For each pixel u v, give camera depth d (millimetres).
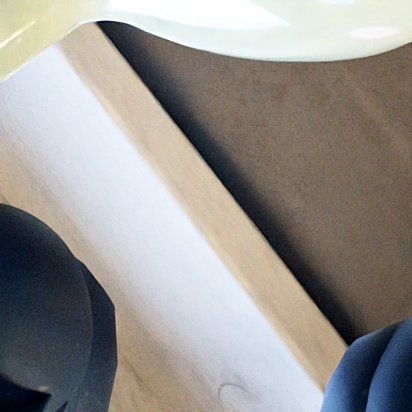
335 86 578
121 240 543
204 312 516
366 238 547
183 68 542
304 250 529
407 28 202
